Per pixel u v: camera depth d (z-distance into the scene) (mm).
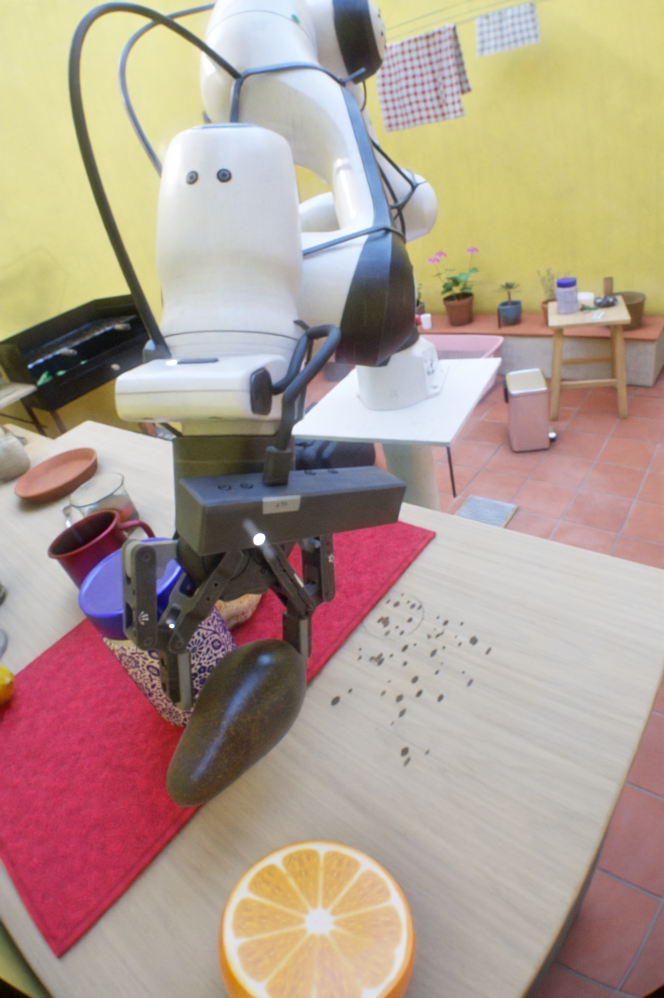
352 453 2113
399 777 344
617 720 336
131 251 2595
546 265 2612
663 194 2082
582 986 736
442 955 250
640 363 2306
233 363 246
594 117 2073
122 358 2230
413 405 970
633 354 2305
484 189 2582
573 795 304
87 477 877
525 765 329
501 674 391
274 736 293
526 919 255
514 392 2005
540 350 2598
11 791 392
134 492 802
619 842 930
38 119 2095
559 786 311
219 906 297
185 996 253
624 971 732
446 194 2726
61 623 573
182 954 275
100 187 234
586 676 370
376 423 945
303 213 828
